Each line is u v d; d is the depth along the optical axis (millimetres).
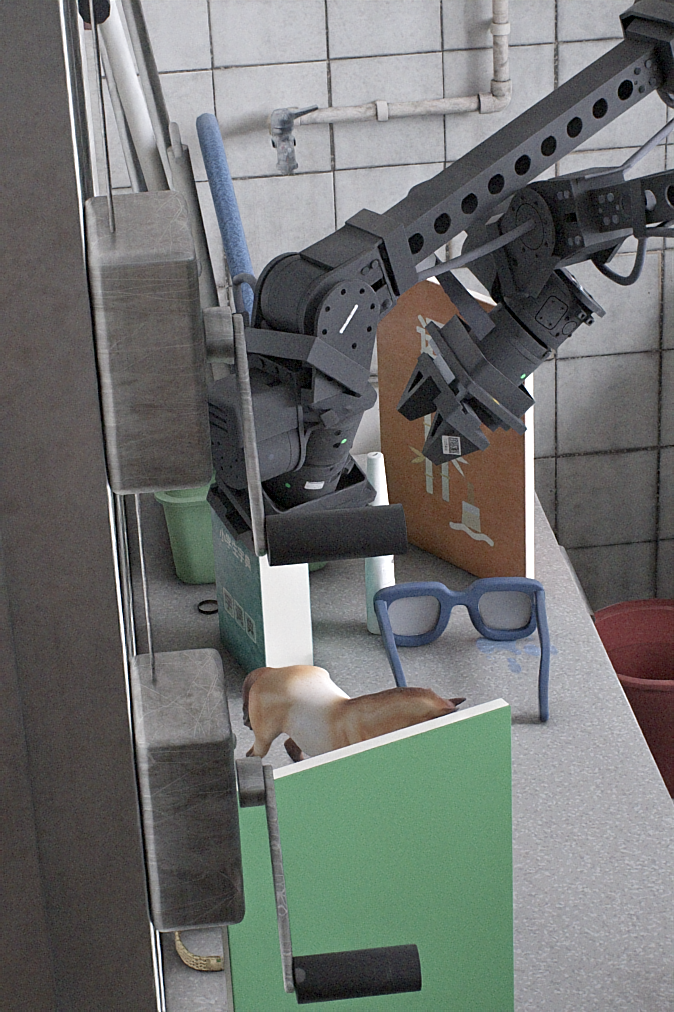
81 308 892
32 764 981
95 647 959
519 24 3050
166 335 950
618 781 1709
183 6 2986
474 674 1854
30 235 877
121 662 964
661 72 1750
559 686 1832
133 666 1094
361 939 1336
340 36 3029
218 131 2235
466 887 1358
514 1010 1481
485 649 1887
